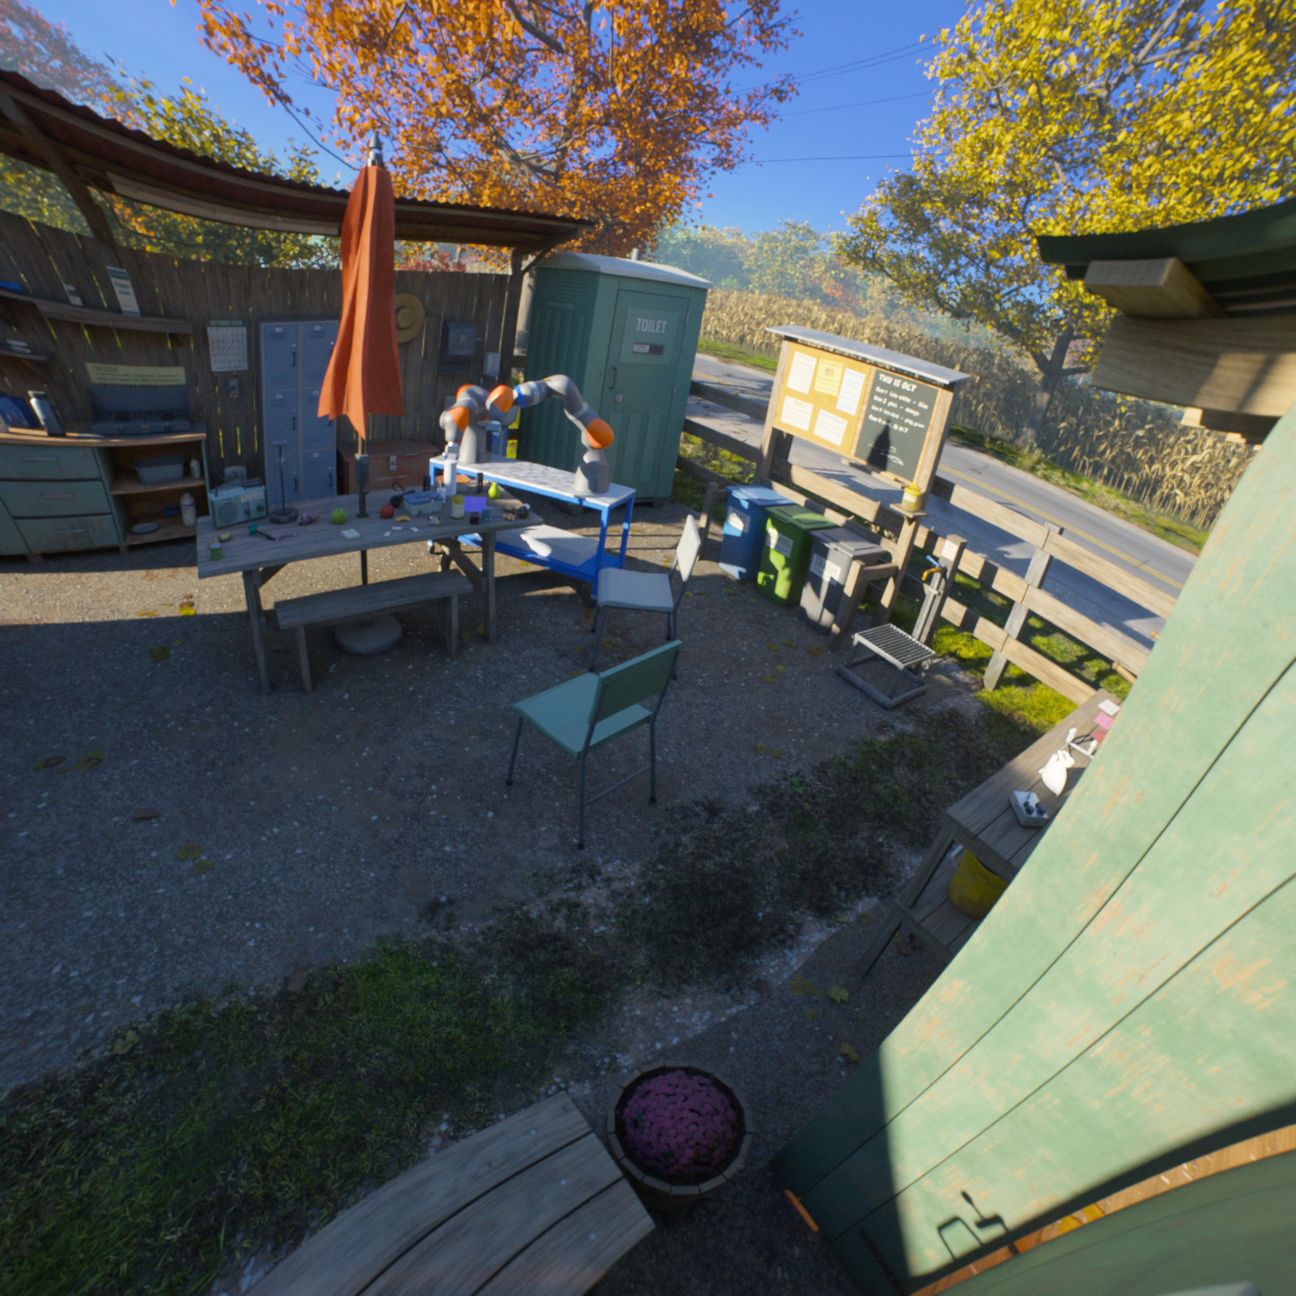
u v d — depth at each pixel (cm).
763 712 362.4
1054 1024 82.0
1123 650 339.1
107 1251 125.8
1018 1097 88.5
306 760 267.7
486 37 754.8
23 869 189.9
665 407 562.3
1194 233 43.8
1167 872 66.9
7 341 330.6
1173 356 58.1
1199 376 56.7
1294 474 51.4
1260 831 58.5
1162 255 46.5
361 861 229.7
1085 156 1462.1
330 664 330.8
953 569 383.2
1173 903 66.7
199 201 332.1
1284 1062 61.3
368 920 208.2
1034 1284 66.4
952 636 475.8
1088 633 356.4
